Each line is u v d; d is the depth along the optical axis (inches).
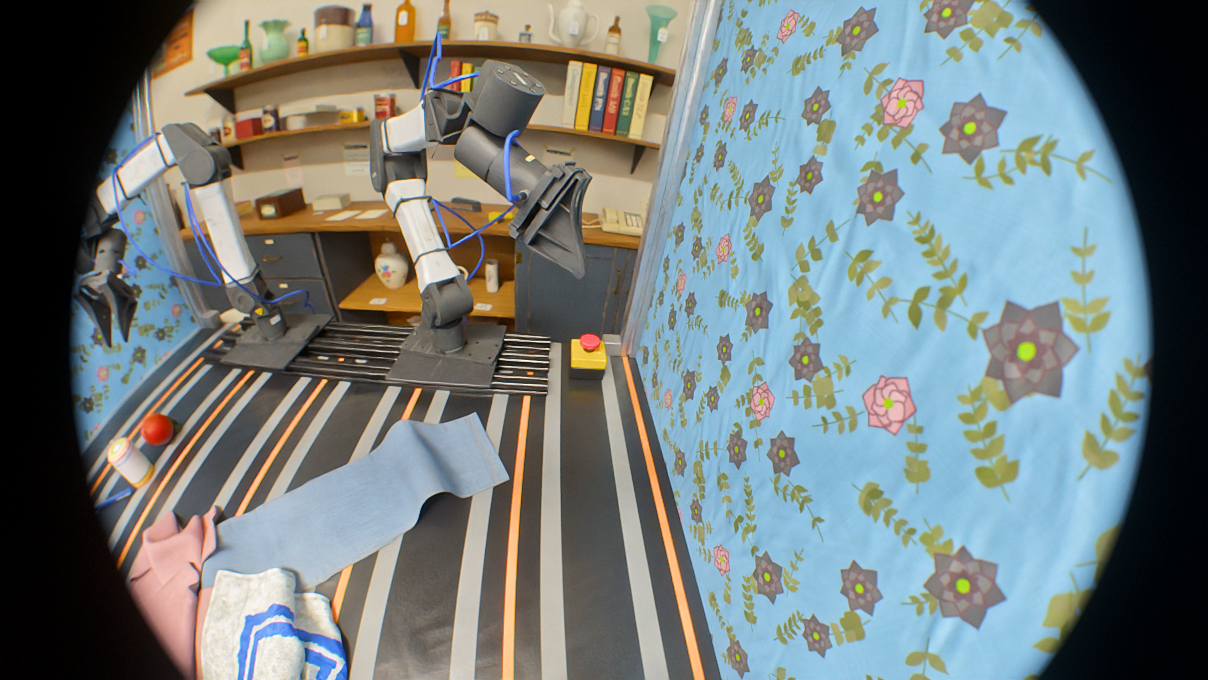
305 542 10.35
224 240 12.92
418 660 8.34
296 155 42.39
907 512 4.85
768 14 8.98
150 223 11.33
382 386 19.88
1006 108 2.58
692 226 17.45
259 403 15.49
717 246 14.51
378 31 33.65
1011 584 2.30
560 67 44.06
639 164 56.55
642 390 24.70
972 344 3.99
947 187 4.25
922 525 4.43
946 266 4.51
